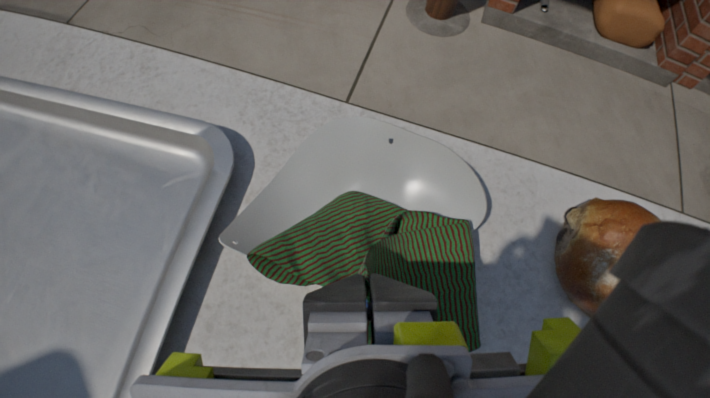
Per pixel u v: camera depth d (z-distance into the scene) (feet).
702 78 4.251
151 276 0.880
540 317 0.906
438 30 4.498
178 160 1.015
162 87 1.127
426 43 4.427
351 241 0.879
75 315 0.825
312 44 4.308
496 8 4.388
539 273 0.954
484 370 0.406
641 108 4.253
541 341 0.414
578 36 4.320
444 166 0.957
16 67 1.138
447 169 0.954
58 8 4.410
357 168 0.995
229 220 0.963
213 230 0.949
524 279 0.945
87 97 1.013
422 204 0.981
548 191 1.057
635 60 4.287
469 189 0.928
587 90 4.298
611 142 4.001
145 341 0.762
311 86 4.050
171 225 0.937
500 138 3.918
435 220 0.899
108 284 0.863
